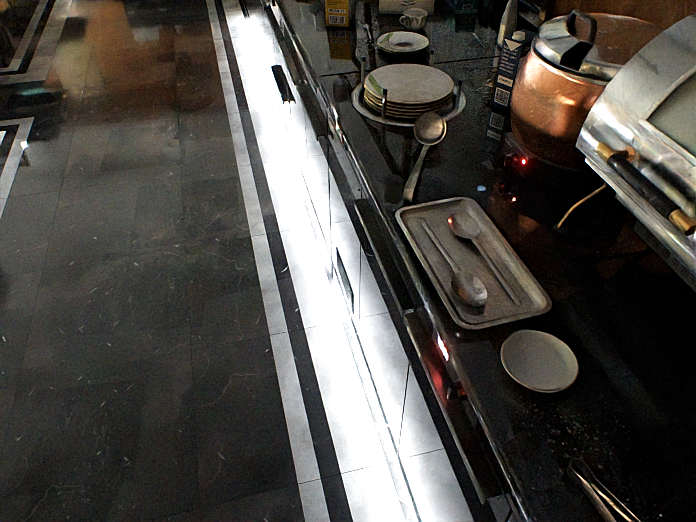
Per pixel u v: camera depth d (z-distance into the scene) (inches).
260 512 62.84
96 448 68.62
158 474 66.15
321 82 66.07
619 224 46.13
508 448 31.39
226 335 81.80
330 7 77.23
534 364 35.38
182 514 62.69
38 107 133.91
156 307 85.92
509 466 30.72
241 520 62.20
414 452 55.99
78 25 173.57
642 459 30.90
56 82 143.93
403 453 61.16
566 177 48.06
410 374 52.15
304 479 65.67
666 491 29.56
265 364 77.94
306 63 74.02
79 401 73.57
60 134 124.52
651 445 31.52
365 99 61.94
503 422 32.60
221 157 117.41
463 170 52.06
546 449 31.34
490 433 32.35
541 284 40.98
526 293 40.09
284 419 71.55
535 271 42.00
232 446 68.79
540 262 42.74
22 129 126.18
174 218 102.19
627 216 46.92
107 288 88.96
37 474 66.17
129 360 78.49
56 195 107.51
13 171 113.64
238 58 154.91
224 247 96.23
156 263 93.27
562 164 47.27
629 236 45.00
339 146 66.58
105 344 80.60
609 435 31.98
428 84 61.86
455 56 71.31
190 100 136.46
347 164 63.81
